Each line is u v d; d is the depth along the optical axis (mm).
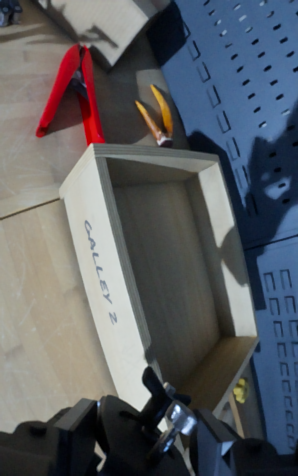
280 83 304
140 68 405
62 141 257
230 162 417
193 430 76
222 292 380
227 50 346
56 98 225
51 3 242
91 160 181
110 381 244
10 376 168
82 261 226
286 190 354
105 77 330
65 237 241
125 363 203
